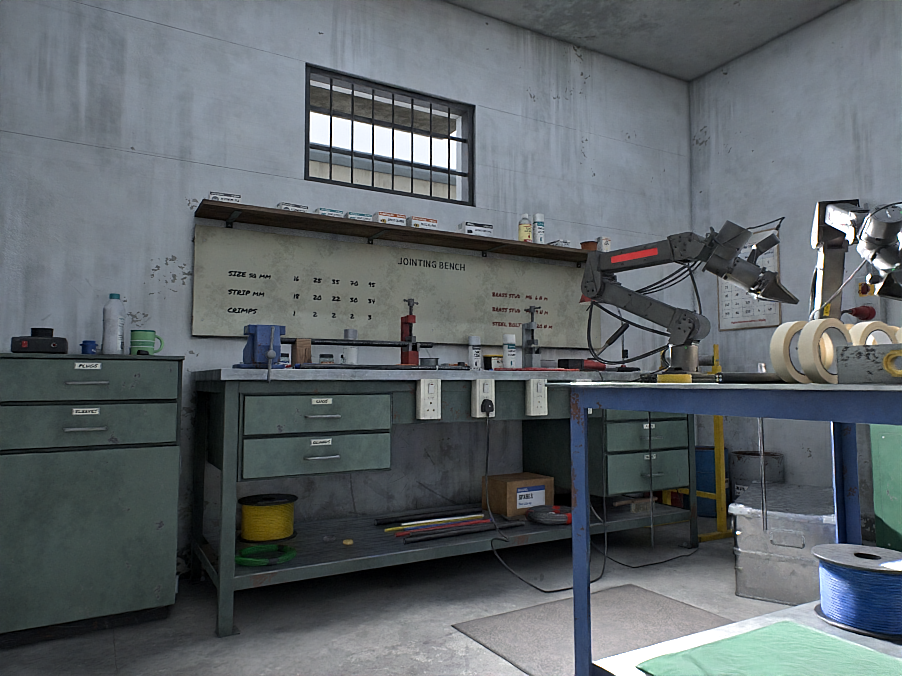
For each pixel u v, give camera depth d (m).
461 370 2.626
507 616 2.311
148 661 1.965
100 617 2.216
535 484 3.215
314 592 2.585
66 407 2.154
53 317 2.592
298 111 3.146
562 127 3.978
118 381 2.233
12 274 2.534
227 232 2.912
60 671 1.907
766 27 3.890
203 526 2.820
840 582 1.594
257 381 2.246
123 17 2.787
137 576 2.226
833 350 1.102
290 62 3.141
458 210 3.567
